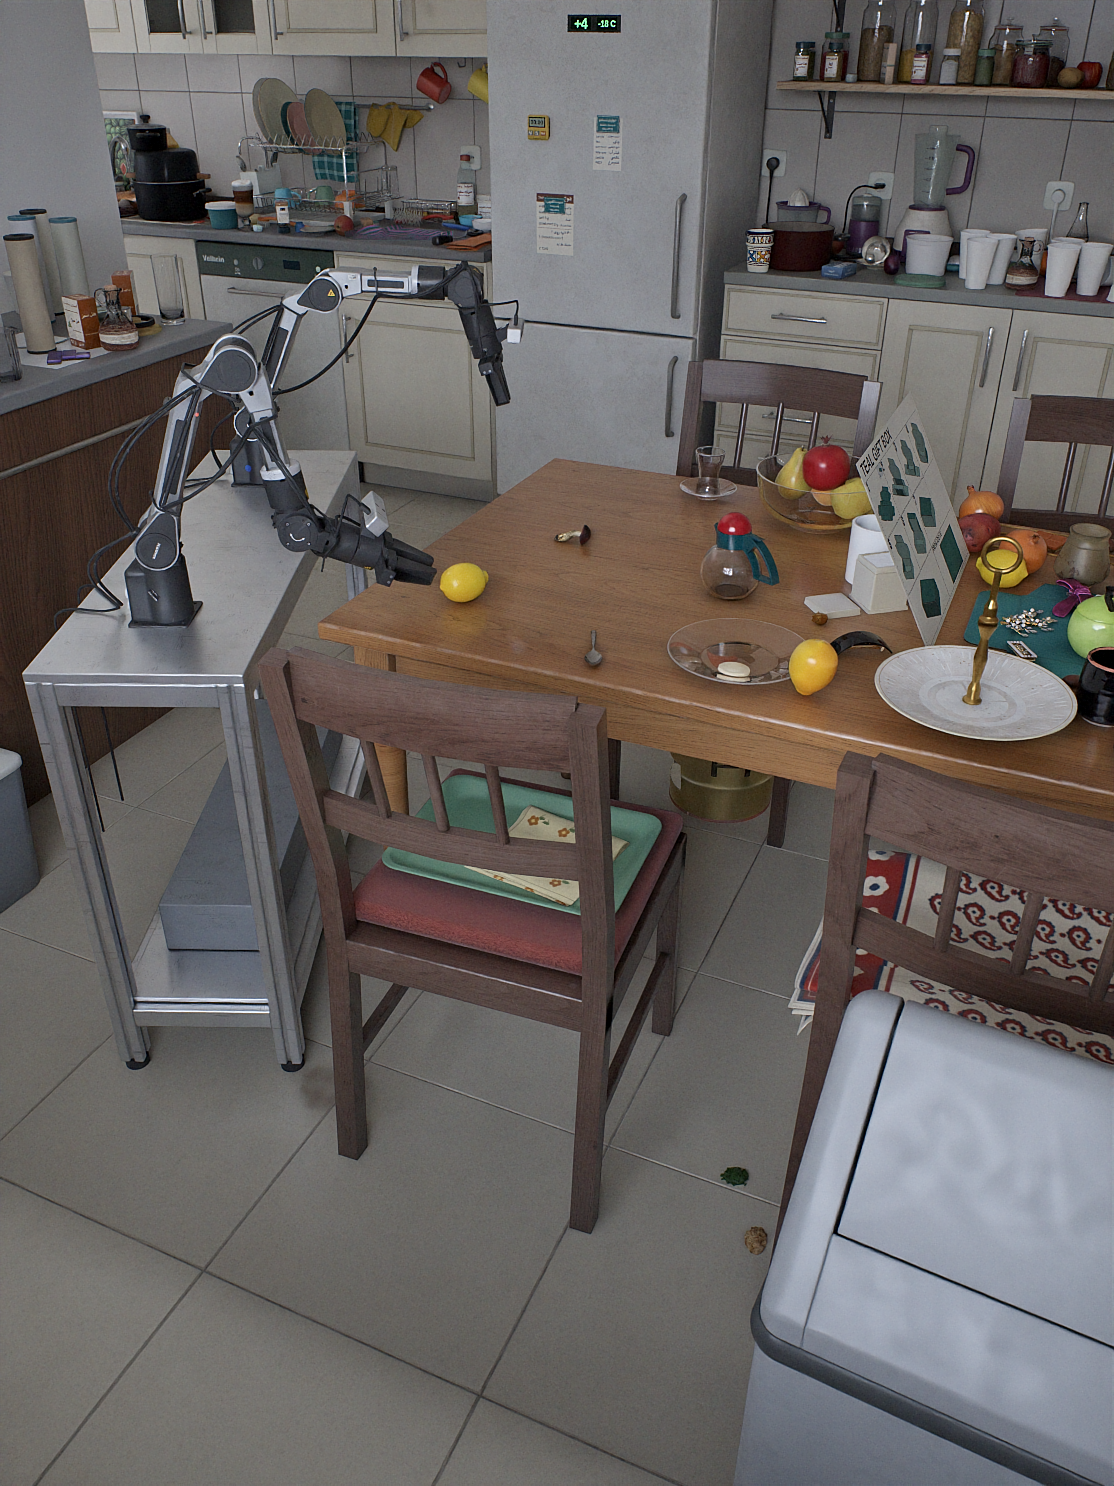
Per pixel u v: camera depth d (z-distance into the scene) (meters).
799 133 3.919
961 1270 0.932
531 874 1.493
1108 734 1.577
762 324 3.677
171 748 2.969
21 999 2.207
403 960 1.690
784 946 2.346
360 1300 1.692
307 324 4.349
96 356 2.693
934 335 3.490
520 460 4.146
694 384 2.672
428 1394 1.576
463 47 3.903
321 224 4.372
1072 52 3.516
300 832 2.297
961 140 3.740
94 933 1.902
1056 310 3.320
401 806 2.053
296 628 3.555
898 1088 0.978
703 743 1.740
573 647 1.787
